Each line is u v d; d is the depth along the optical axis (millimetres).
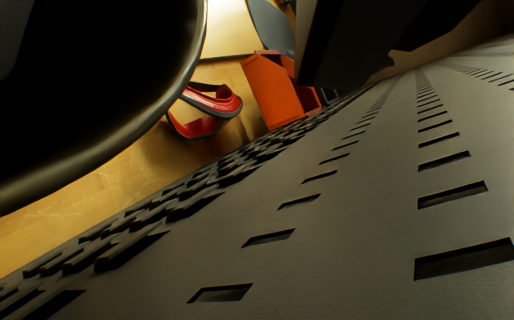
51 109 111
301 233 85
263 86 570
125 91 84
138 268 113
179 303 72
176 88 73
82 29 120
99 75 103
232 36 702
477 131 100
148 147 440
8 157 104
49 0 128
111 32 110
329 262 64
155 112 65
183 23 92
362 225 74
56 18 128
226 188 209
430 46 1037
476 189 227
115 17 111
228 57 680
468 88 190
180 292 78
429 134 125
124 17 109
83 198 337
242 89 701
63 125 92
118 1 112
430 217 62
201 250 105
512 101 115
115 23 111
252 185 182
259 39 818
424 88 295
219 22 672
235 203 155
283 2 1072
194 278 84
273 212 115
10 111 138
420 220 63
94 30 116
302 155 211
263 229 101
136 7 107
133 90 81
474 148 87
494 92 146
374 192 91
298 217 98
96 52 111
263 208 125
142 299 82
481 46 664
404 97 290
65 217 312
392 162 111
